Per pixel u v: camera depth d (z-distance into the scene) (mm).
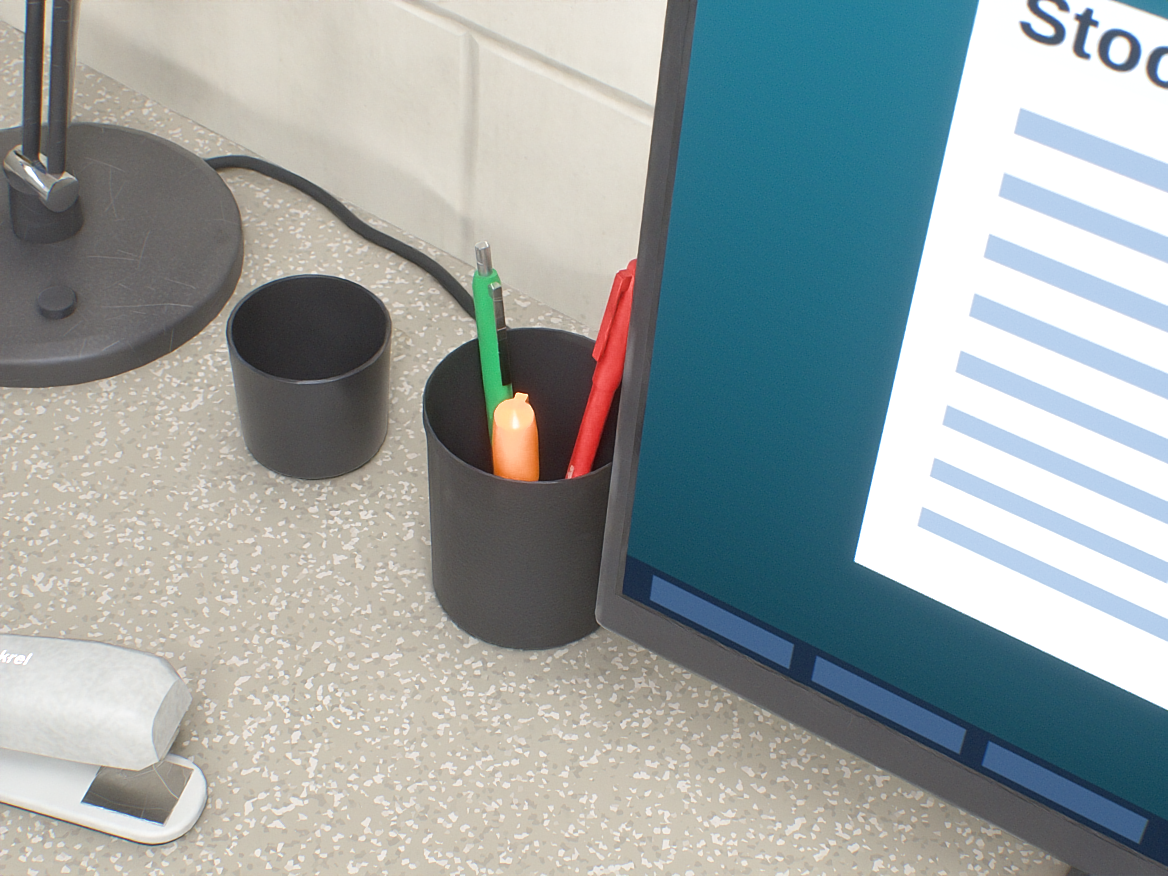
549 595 826
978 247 555
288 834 788
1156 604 585
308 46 1099
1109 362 552
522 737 823
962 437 591
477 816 797
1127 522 576
